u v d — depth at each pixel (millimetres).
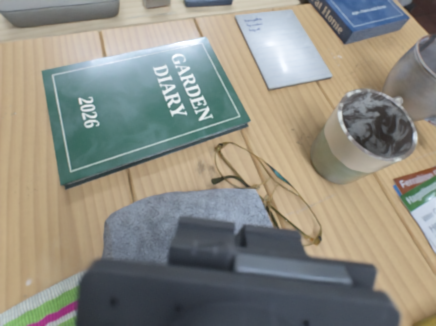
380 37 512
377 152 332
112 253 253
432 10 1954
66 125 313
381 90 408
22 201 281
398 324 93
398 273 303
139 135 321
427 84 329
